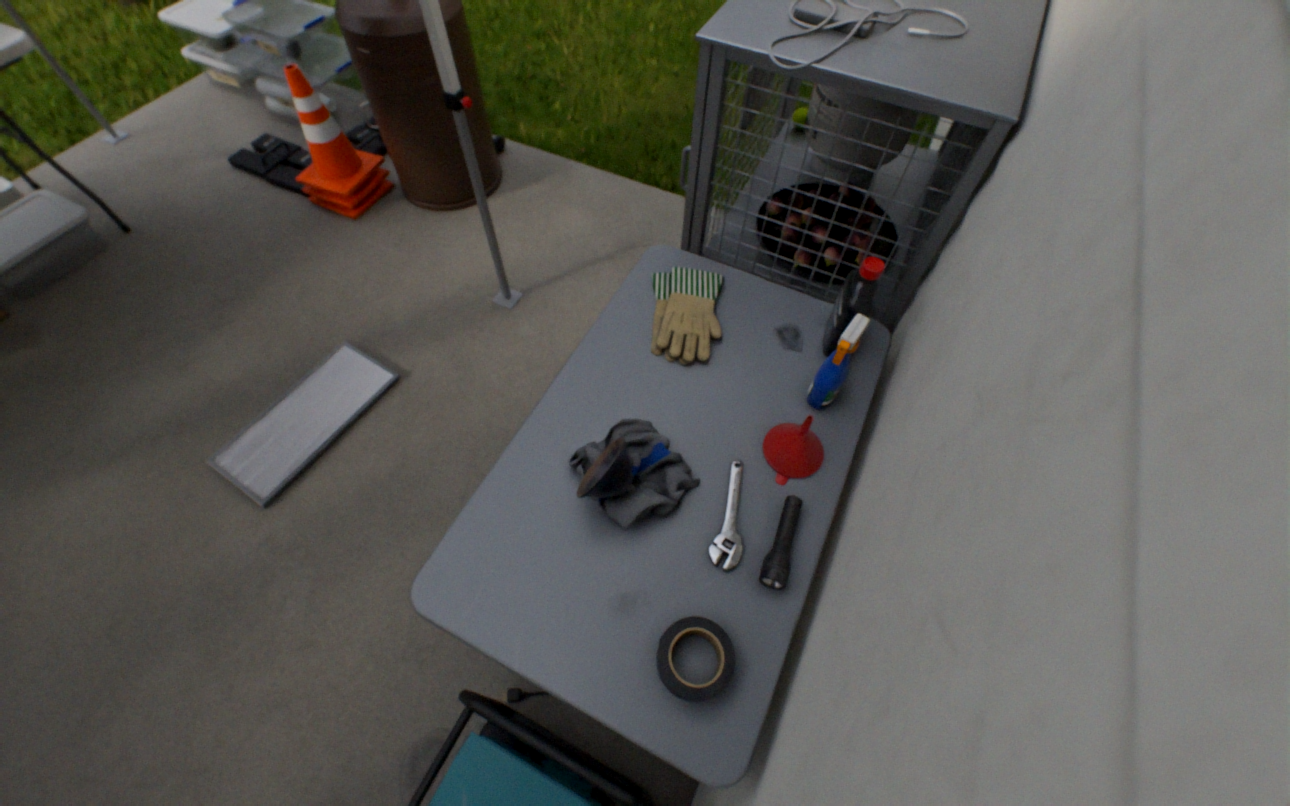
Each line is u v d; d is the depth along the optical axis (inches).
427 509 69.68
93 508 69.07
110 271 90.53
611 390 44.85
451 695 58.74
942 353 32.83
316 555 66.37
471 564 37.32
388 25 74.29
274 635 61.57
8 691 58.28
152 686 58.74
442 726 57.21
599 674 33.89
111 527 67.81
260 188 102.11
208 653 60.50
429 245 94.57
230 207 99.22
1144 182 16.54
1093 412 14.46
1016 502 16.70
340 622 62.41
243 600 63.49
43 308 86.16
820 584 39.11
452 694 58.79
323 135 89.16
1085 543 12.55
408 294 88.62
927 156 71.81
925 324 41.17
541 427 42.97
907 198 67.23
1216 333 11.19
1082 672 10.99
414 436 75.11
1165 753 8.35
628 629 35.30
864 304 41.39
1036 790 10.74
